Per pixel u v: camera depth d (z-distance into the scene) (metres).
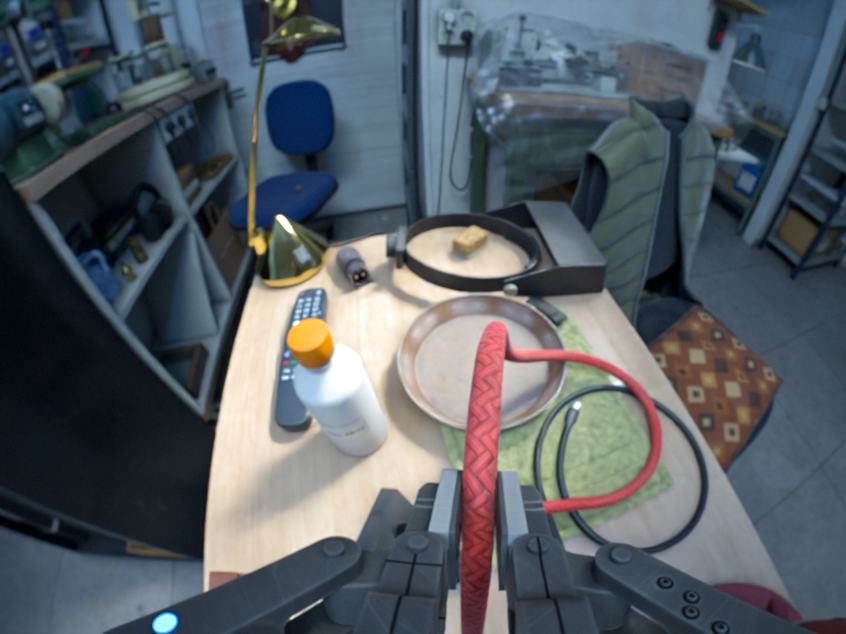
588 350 0.401
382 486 0.276
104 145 0.471
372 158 1.838
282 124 1.319
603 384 0.366
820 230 1.601
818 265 2.075
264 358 0.362
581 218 0.721
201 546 0.633
